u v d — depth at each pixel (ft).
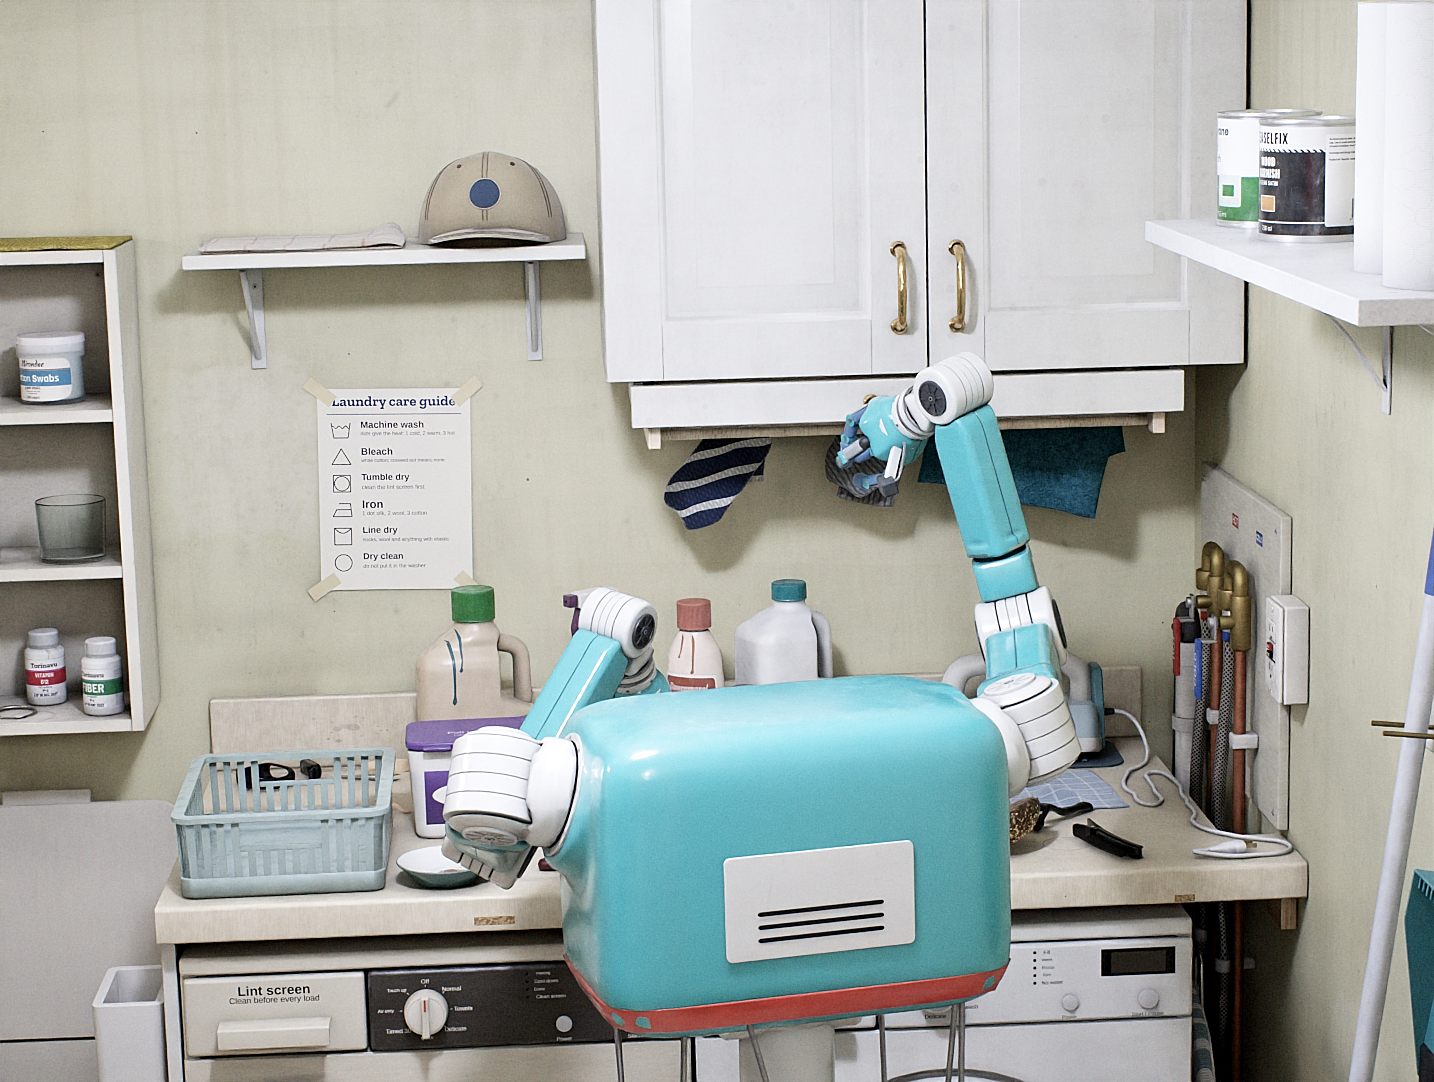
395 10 12.959
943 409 10.951
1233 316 12.371
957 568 13.568
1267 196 9.600
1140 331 12.358
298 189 13.072
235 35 12.936
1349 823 11.069
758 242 12.195
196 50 12.937
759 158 12.133
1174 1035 11.874
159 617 13.378
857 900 9.505
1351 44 10.680
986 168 12.202
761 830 9.389
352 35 12.967
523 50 13.025
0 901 13.432
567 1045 11.725
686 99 12.079
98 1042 11.672
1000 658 10.647
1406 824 9.692
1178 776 13.182
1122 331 12.354
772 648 12.965
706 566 13.493
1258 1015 12.654
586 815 9.434
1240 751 12.277
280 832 12.414
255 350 13.101
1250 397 12.419
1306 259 8.974
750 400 12.294
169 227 13.067
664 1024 9.422
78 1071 13.496
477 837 9.666
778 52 12.061
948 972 9.644
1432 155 7.928
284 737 13.450
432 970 11.625
